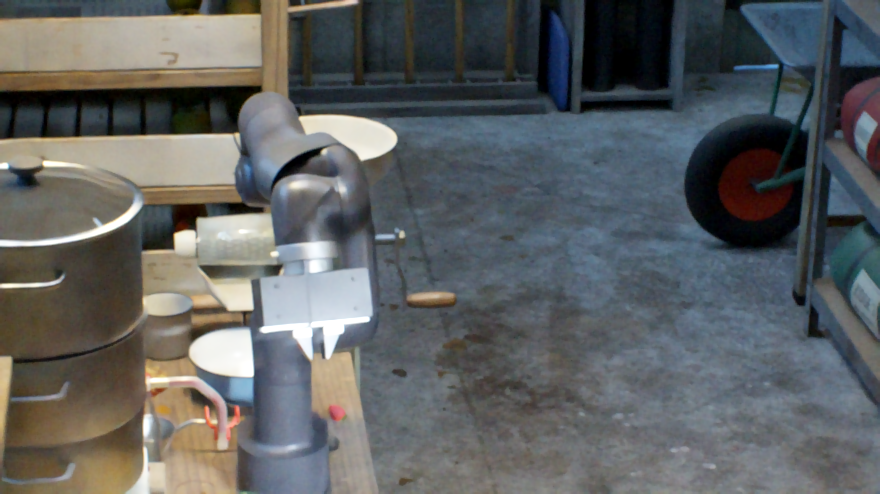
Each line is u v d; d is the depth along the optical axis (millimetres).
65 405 2637
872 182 5195
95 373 2645
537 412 5220
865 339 5280
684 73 7510
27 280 2568
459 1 7044
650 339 5596
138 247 2675
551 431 5134
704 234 6228
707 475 4956
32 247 2549
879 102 5204
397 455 5015
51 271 2571
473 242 6146
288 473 3121
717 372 5431
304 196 2855
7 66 3669
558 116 7099
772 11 6184
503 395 5297
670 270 5994
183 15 3745
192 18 3677
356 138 3592
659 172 6662
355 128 3589
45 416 2634
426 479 4916
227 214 4180
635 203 6431
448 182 6556
